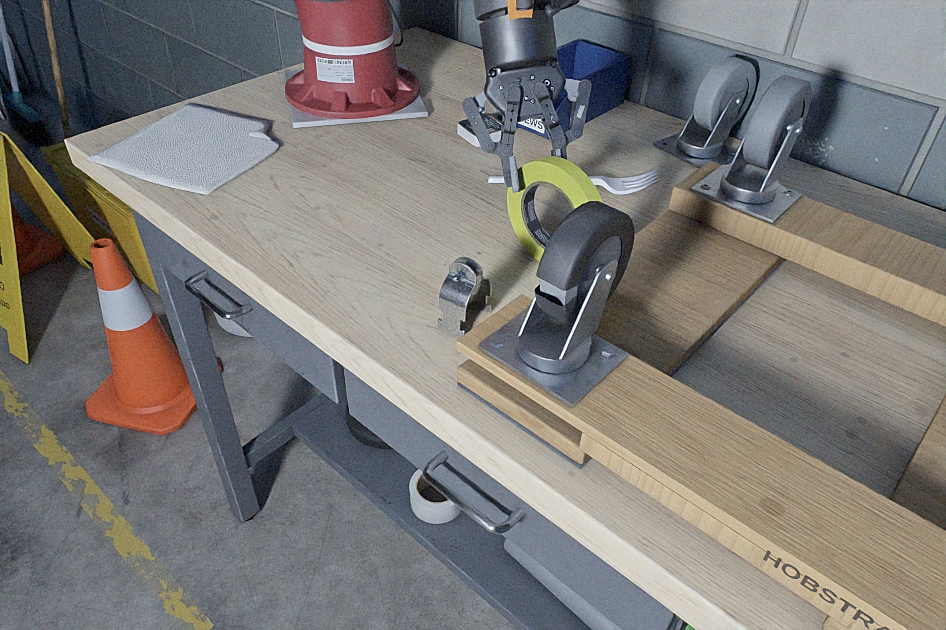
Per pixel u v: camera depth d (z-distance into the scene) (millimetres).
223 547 1507
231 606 1409
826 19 907
